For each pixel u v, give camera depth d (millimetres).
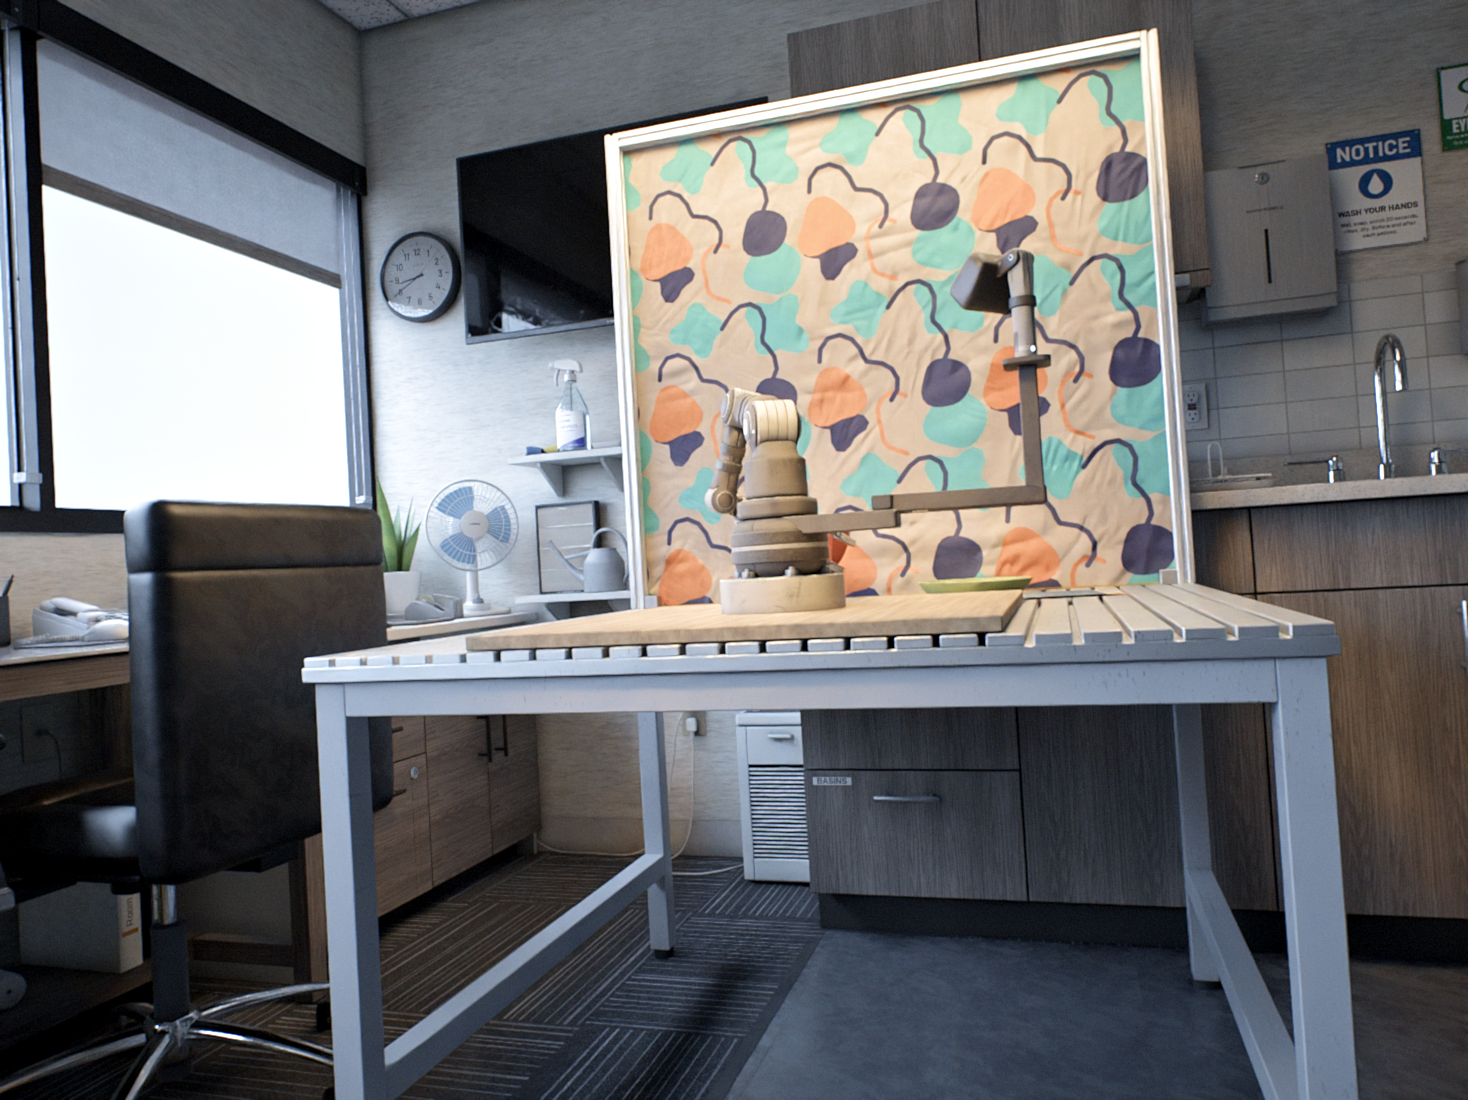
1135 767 2044
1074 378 1995
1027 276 1305
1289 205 2410
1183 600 1388
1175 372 1914
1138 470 1959
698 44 2970
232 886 2211
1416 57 2431
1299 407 2499
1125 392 1967
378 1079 1266
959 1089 1577
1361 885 1924
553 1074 1706
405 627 2501
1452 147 2404
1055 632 1001
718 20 2952
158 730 1363
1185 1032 1716
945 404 2067
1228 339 2547
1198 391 2563
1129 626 1020
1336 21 2481
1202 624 986
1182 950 2059
